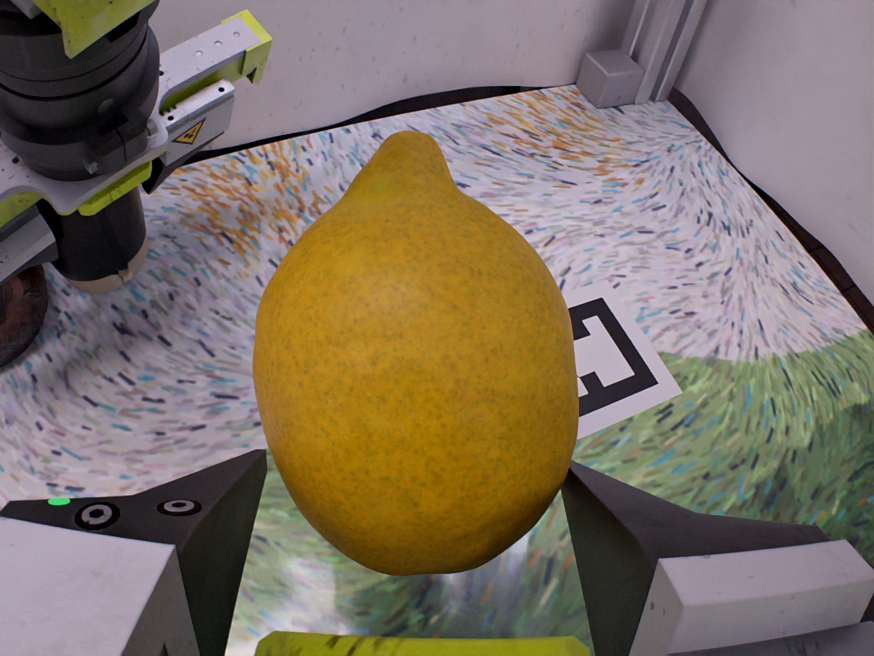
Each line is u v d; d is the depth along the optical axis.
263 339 0.121
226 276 0.355
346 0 0.369
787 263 0.407
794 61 0.374
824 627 0.081
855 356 0.364
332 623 0.252
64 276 0.319
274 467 0.292
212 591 0.100
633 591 0.095
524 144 0.449
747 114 0.437
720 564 0.085
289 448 0.116
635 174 0.442
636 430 0.321
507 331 0.112
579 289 0.373
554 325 0.121
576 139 0.459
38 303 0.305
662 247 0.401
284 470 0.122
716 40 0.459
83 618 0.066
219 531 0.106
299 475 0.116
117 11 0.127
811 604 0.079
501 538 0.122
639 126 0.479
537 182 0.425
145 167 0.224
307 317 0.111
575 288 0.373
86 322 0.327
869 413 0.339
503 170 0.429
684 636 0.078
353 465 0.109
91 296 0.338
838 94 0.358
